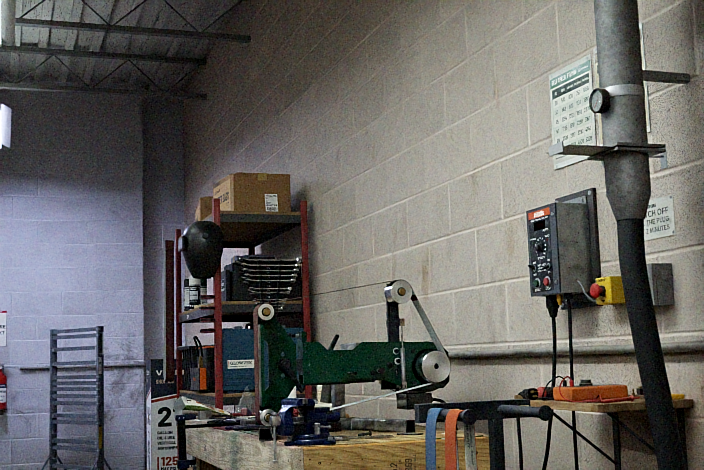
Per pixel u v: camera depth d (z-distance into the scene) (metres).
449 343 3.680
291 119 5.738
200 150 8.380
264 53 6.355
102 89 7.865
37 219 8.474
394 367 3.207
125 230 8.701
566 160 2.923
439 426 3.754
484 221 3.424
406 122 4.098
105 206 8.671
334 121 4.991
